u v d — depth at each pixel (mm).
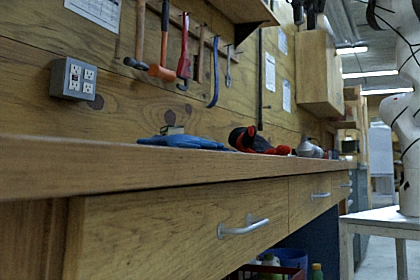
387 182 10961
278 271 1537
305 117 3862
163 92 1483
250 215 595
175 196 401
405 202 1116
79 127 1077
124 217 325
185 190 421
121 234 320
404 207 1115
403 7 1112
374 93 12792
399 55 1192
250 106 2384
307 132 3908
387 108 1193
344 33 4107
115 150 280
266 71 2728
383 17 1160
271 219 697
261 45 2557
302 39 3603
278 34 3091
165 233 380
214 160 432
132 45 1323
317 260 2413
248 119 2336
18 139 208
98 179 262
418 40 1164
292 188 850
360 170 3520
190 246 424
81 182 248
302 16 772
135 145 303
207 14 1892
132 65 1222
